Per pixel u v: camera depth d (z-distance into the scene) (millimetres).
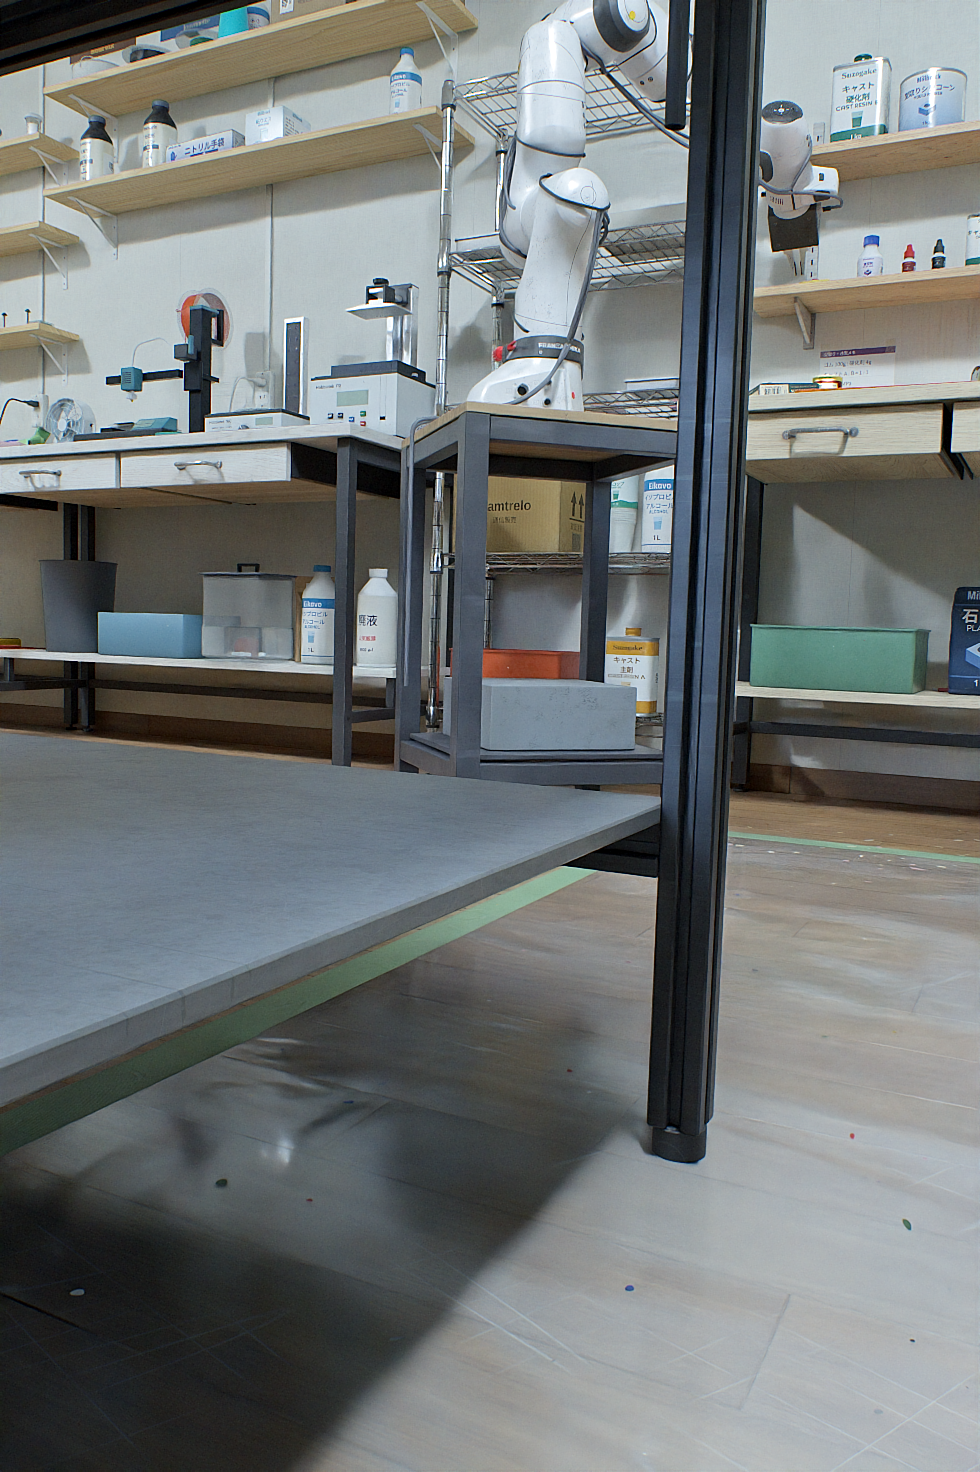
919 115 2119
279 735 3073
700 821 701
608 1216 655
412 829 601
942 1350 537
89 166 3070
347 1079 842
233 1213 645
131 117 3179
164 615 2811
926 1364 526
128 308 3230
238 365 3064
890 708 2353
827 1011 1027
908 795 2340
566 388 1777
